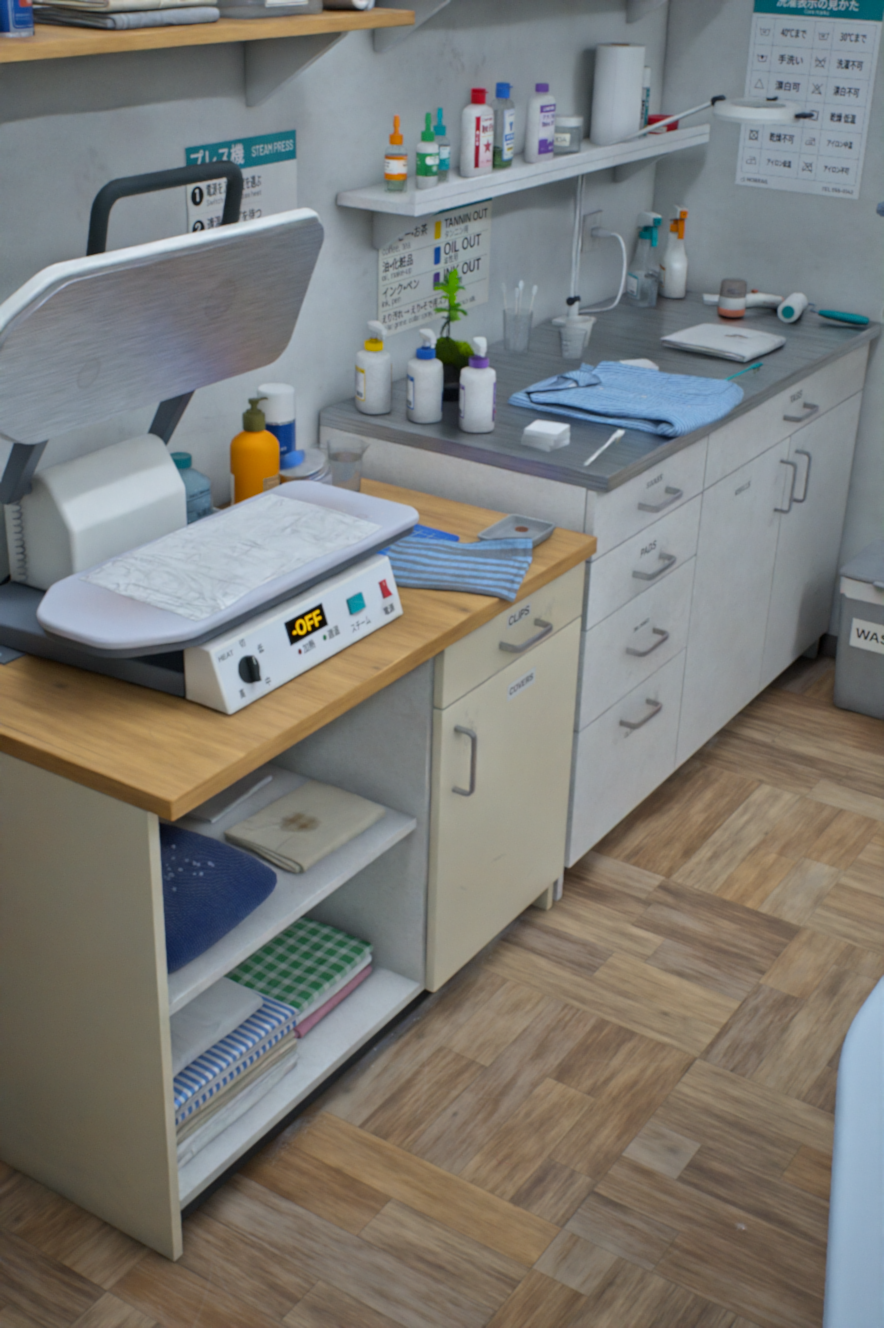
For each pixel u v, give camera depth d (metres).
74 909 2.085
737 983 2.852
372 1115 2.524
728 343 3.403
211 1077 2.276
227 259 2.197
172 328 2.191
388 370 2.925
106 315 2.052
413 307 3.154
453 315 2.943
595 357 3.347
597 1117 2.533
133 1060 2.130
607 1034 2.716
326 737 2.589
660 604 3.064
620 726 3.054
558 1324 2.168
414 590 2.479
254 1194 2.366
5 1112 2.358
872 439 3.816
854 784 3.498
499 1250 2.282
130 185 2.008
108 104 2.351
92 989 2.125
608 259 3.798
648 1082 2.610
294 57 2.515
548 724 2.779
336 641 2.264
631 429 2.912
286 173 2.725
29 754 2.021
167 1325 2.149
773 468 3.393
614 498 2.766
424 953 2.652
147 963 2.038
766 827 3.328
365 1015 2.591
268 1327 2.151
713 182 3.811
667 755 3.306
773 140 3.694
